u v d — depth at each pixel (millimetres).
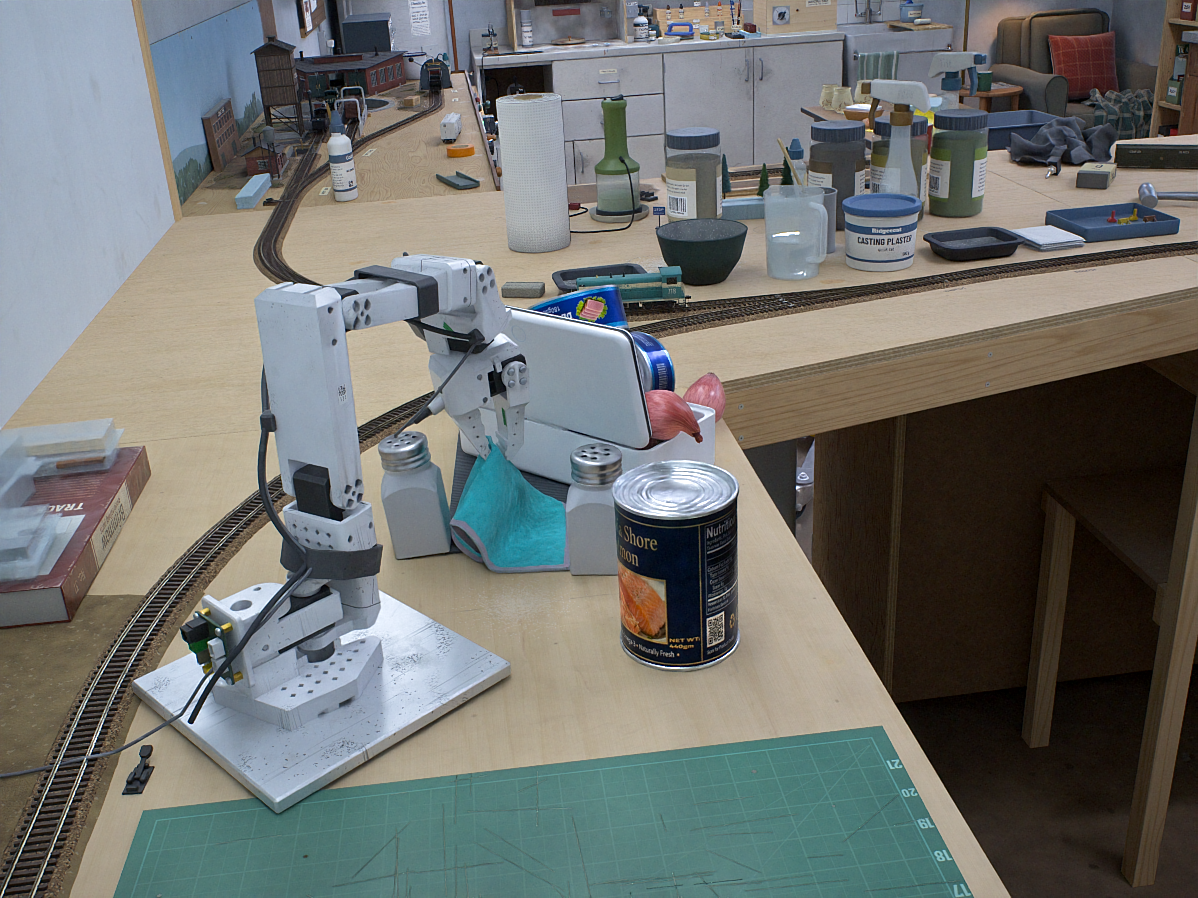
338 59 3752
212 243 2023
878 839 654
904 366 1390
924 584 2208
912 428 2076
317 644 792
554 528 1001
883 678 2281
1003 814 2155
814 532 2656
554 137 1790
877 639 2291
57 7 1635
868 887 622
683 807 685
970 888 621
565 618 883
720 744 735
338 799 708
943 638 2263
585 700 789
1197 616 1773
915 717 2423
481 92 6038
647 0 6539
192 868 662
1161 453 2163
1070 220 1835
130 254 1875
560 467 1073
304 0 4797
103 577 978
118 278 1796
